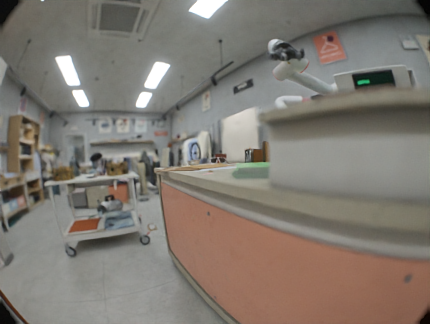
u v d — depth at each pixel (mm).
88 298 512
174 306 669
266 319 321
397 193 121
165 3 1107
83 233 1051
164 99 4618
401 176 116
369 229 160
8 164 1020
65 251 911
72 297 439
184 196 726
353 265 165
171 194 892
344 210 179
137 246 1363
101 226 1288
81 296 496
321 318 181
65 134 3670
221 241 500
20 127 1323
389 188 135
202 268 654
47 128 3050
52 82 1754
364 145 171
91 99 3381
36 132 2073
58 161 3535
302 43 1731
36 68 1042
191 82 3615
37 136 2082
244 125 2611
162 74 2955
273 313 303
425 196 73
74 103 3223
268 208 348
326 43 1416
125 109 4960
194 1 1151
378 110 141
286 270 288
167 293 782
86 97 3149
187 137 4502
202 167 858
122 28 1323
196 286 747
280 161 312
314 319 195
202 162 4241
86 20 872
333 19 1084
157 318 546
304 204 239
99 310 456
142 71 2716
